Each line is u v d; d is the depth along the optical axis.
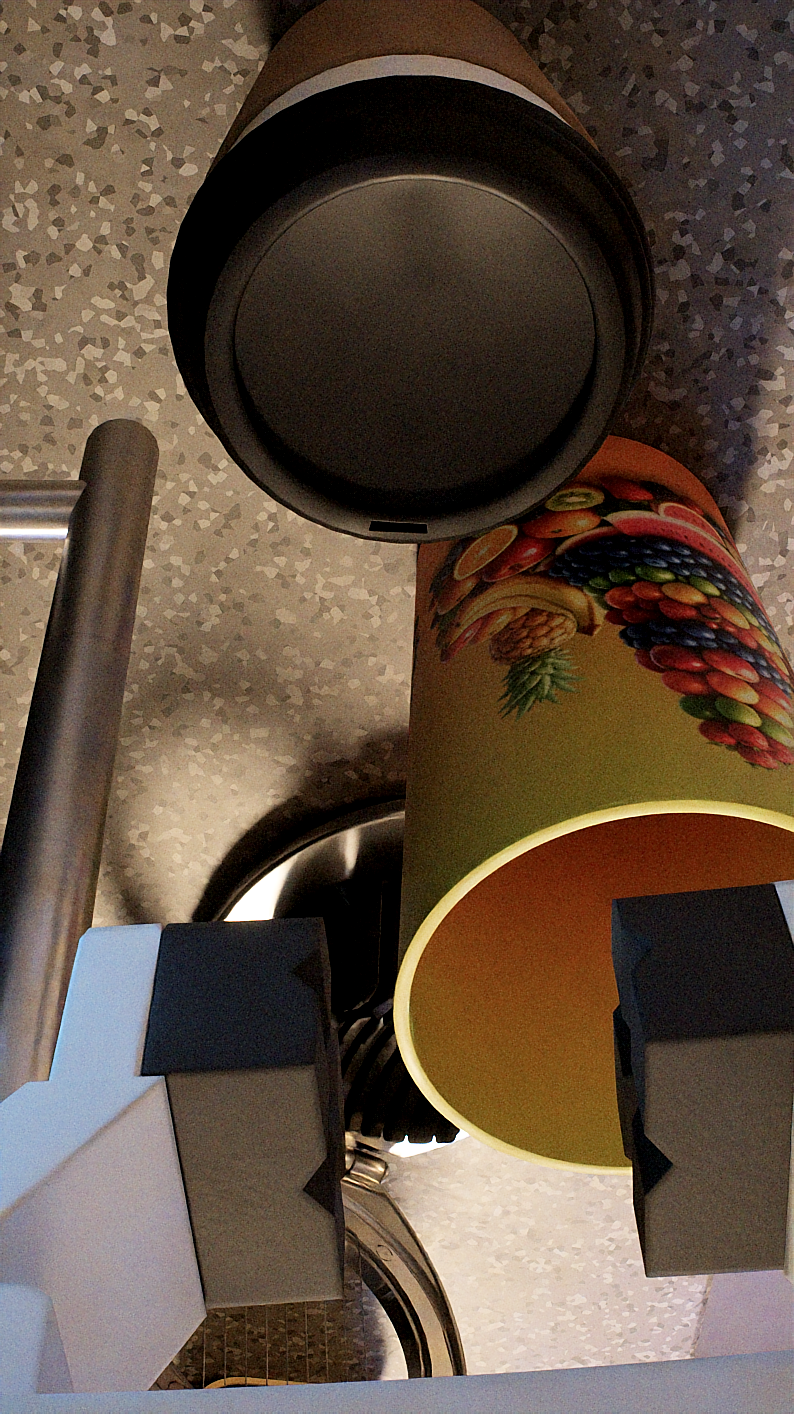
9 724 0.423
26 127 0.346
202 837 0.442
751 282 0.367
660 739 0.291
